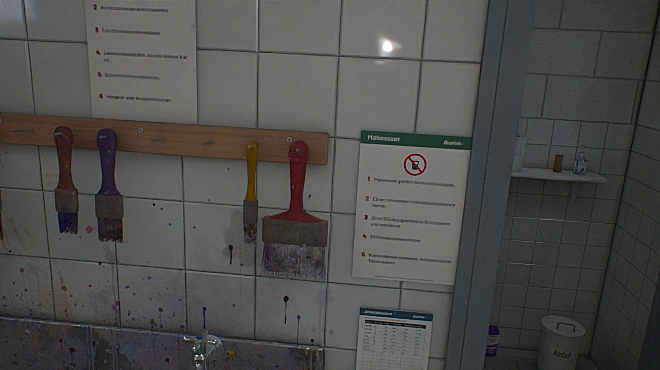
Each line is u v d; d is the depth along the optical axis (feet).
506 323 10.531
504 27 2.808
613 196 9.669
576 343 9.454
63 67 3.146
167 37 3.021
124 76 3.105
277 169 3.177
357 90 3.008
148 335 3.487
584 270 10.087
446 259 3.201
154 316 3.529
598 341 10.162
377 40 2.927
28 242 3.478
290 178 2.955
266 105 3.083
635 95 9.186
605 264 10.016
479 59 2.898
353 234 3.237
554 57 9.152
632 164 9.324
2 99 3.237
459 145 3.014
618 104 9.246
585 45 9.052
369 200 3.153
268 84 3.050
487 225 3.096
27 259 3.513
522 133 9.538
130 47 3.057
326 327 3.424
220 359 3.480
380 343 3.394
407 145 3.044
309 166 3.152
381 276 3.272
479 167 3.013
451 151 3.028
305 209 3.226
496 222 3.086
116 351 3.545
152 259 3.419
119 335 3.510
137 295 3.500
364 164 3.099
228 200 3.262
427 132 3.031
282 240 3.001
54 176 3.336
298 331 3.450
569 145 9.511
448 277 3.230
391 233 3.193
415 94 2.982
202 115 3.137
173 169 3.244
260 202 3.243
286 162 3.088
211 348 3.387
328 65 2.988
